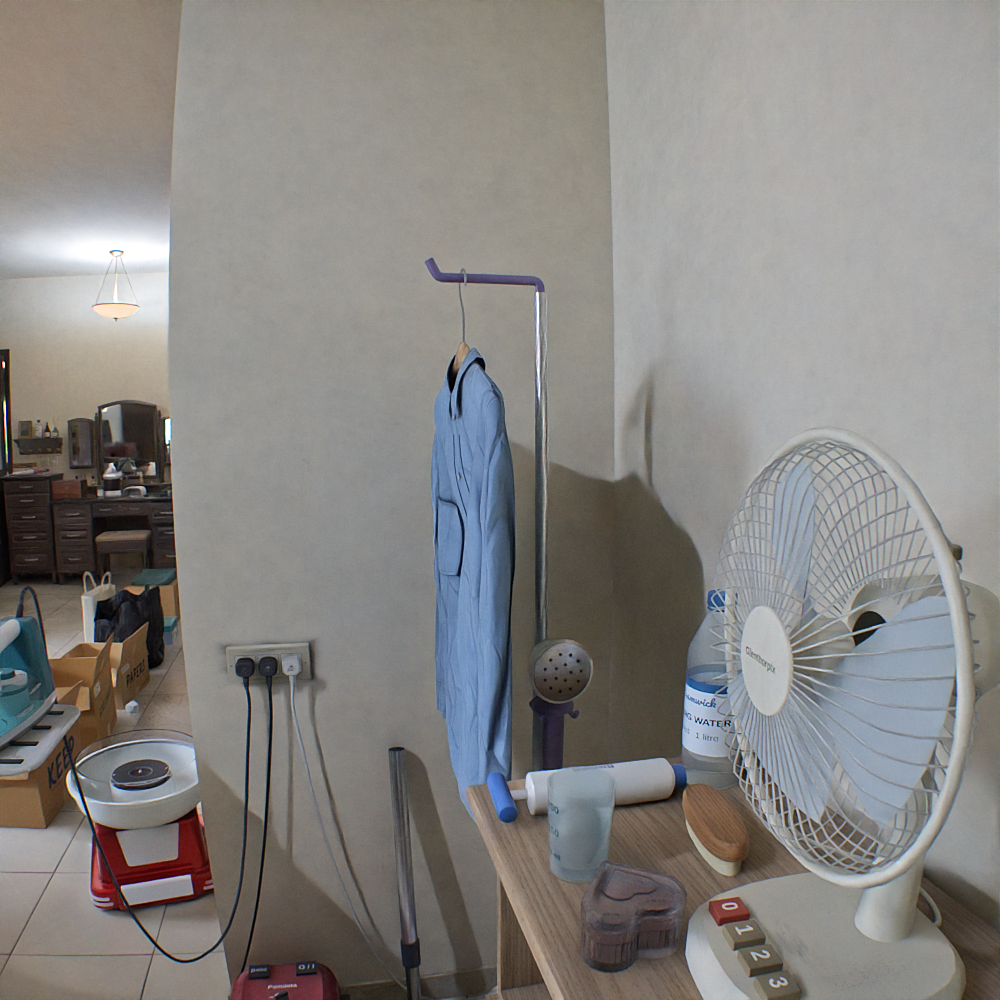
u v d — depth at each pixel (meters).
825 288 0.834
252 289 1.326
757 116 0.936
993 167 0.569
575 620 1.537
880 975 0.476
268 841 1.432
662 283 1.268
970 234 0.607
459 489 1.186
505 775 0.979
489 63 1.382
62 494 5.872
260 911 1.442
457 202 1.397
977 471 0.623
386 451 1.414
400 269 1.386
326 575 1.410
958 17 0.574
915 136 0.659
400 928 1.519
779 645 0.473
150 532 6.120
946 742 0.655
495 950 1.579
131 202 4.182
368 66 1.329
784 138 0.882
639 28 1.270
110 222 4.566
